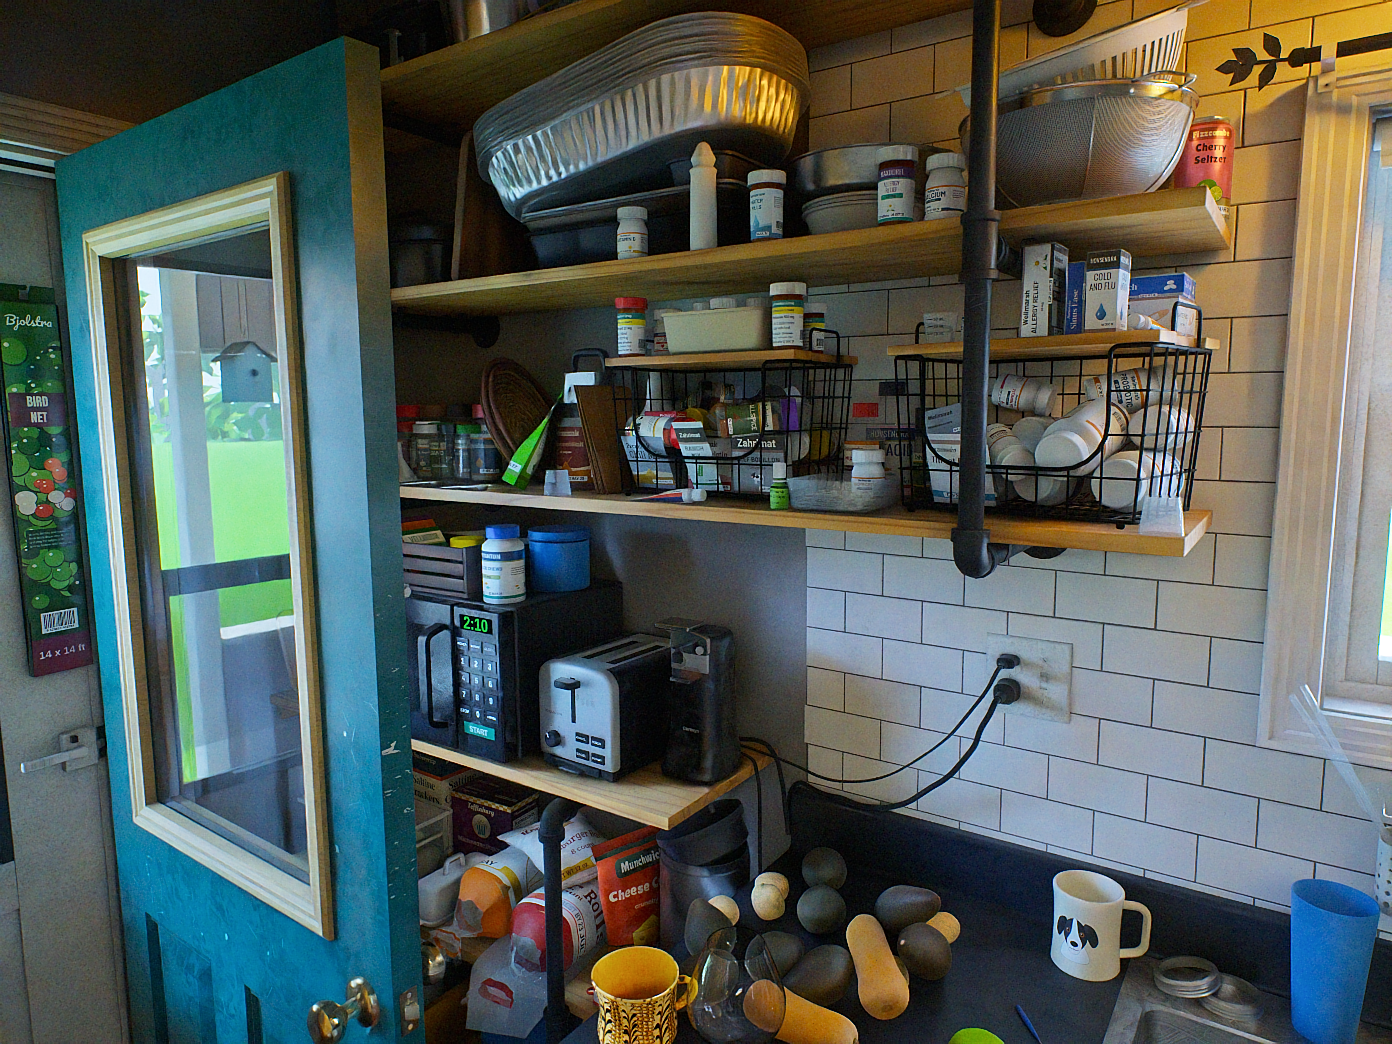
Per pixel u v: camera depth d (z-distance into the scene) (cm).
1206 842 116.2
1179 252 109.3
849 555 140.5
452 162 181.3
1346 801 107.1
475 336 181.9
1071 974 115.2
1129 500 96.7
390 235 156.2
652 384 149.0
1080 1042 103.3
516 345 176.6
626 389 146.9
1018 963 118.0
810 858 134.8
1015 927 126.2
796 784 149.1
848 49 132.0
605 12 121.7
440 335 188.8
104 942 171.2
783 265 117.2
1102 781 122.6
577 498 132.1
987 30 89.3
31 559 154.6
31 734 159.0
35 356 153.4
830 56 133.7
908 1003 110.2
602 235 132.7
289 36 177.2
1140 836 120.6
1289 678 107.9
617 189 134.7
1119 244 103.7
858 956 109.3
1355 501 108.2
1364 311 105.9
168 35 158.9
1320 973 100.7
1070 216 90.5
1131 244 103.7
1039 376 121.9
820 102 135.3
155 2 156.8
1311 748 106.9
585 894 153.6
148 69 156.6
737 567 152.8
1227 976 112.7
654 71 113.5
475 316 177.9
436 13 155.0
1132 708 119.5
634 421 131.8
